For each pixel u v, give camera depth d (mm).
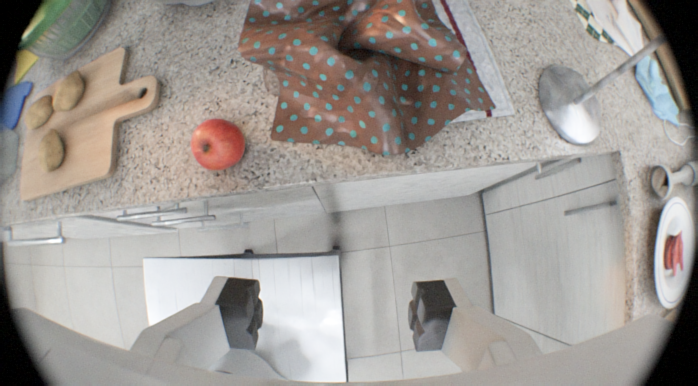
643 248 386
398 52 375
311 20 419
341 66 334
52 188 383
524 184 863
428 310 83
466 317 78
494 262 1114
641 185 405
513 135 415
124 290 1230
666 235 383
